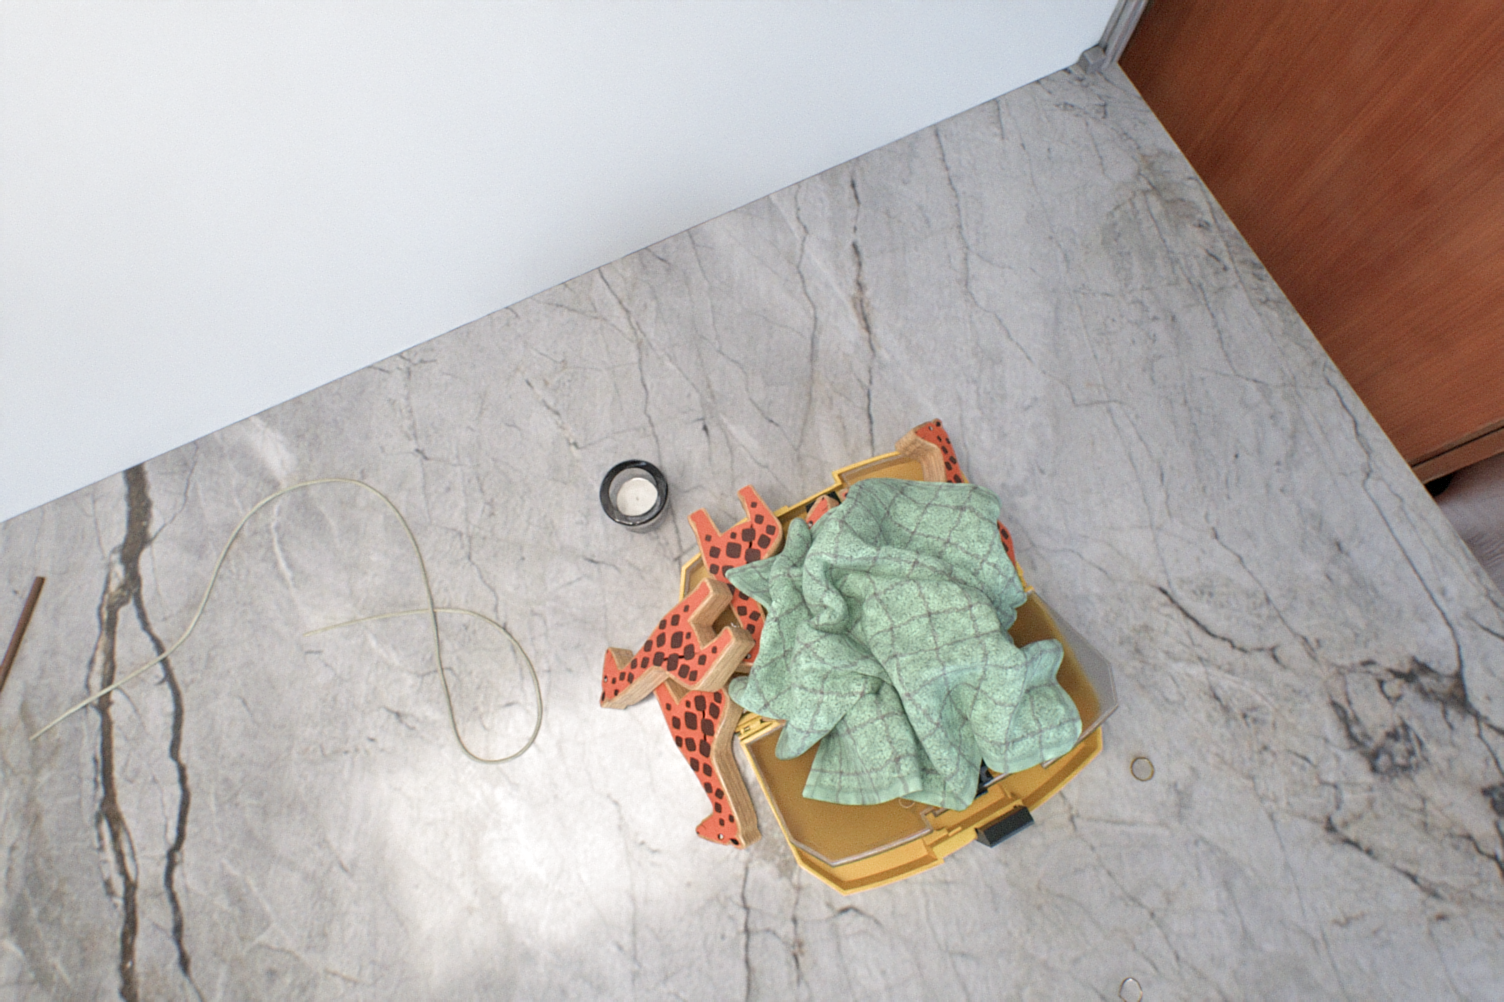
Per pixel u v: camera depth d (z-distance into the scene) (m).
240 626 0.775
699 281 0.860
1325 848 0.699
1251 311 0.834
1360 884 0.691
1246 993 0.672
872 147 0.892
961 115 0.906
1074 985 0.677
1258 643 0.746
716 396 0.825
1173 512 0.781
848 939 0.690
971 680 0.590
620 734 0.740
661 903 0.701
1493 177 0.815
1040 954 0.684
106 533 0.803
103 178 0.544
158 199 0.575
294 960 0.697
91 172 0.537
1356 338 1.038
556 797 0.727
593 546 0.787
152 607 0.782
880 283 0.854
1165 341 0.828
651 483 0.770
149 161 0.548
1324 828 0.704
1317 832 0.703
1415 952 0.677
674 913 0.699
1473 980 0.670
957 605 0.600
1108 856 0.702
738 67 0.704
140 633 0.776
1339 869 0.695
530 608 0.773
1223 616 0.754
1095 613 0.757
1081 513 0.783
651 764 0.732
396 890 0.710
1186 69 1.105
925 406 0.816
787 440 0.811
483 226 0.739
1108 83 0.912
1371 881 0.692
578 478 0.806
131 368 0.704
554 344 0.845
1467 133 0.820
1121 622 0.755
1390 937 0.680
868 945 0.689
